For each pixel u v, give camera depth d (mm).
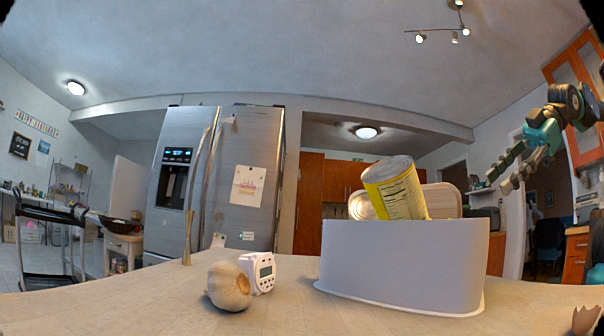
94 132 2937
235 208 1211
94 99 2011
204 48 1511
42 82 1104
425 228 217
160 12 1012
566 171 1596
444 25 982
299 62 1723
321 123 2921
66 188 2150
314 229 3051
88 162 2863
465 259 171
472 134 2294
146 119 2873
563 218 1508
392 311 206
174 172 1344
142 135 3584
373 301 242
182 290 222
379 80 1832
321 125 2983
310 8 1123
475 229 172
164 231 1158
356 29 1265
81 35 857
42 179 1608
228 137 1298
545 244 1374
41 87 1182
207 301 208
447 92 1744
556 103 137
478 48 1036
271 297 257
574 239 391
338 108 2241
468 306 152
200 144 1205
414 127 2259
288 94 2263
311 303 244
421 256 213
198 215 1191
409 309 200
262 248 1171
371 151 3827
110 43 1142
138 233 1347
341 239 305
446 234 196
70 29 699
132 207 1581
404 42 1283
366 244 273
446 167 3005
